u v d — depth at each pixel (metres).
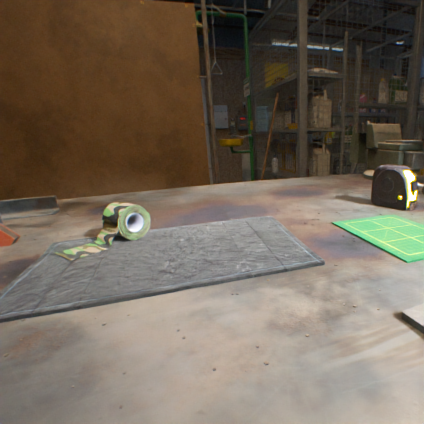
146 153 1.759
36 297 0.277
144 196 0.791
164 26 1.564
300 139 2.427
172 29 1.581
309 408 0.163
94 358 0.203
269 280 0.312
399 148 0.871
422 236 0.422
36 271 0.335
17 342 0.219
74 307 0.261
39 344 0.217
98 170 1.691
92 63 1.503
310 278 0.314
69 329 0.235
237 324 0.240
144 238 0.439
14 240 0.442
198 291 0.293
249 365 0.196
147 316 0.253
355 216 0.541
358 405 0.163
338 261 0.353
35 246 0.433
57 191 1.654
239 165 6.154
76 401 0.168
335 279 0.310
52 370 0.191
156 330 0.234
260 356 0.204
